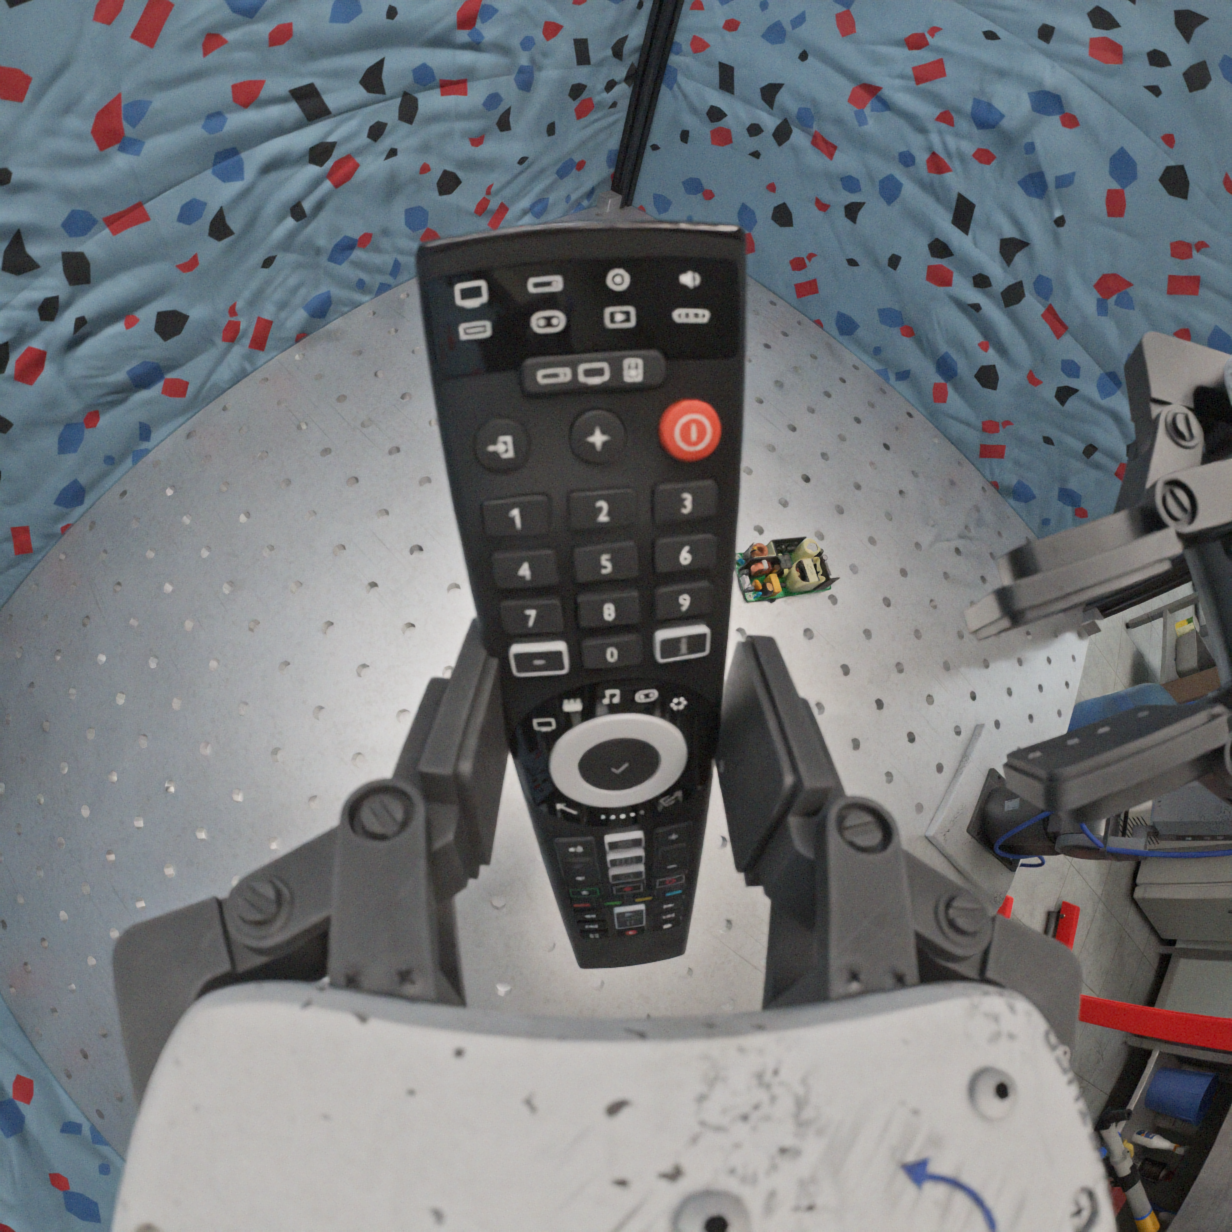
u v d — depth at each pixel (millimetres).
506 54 338
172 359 358
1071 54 165
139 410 361
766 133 464
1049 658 537
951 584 533
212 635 367
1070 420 462
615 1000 336
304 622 389
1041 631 547
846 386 612
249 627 379
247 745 347
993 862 415
